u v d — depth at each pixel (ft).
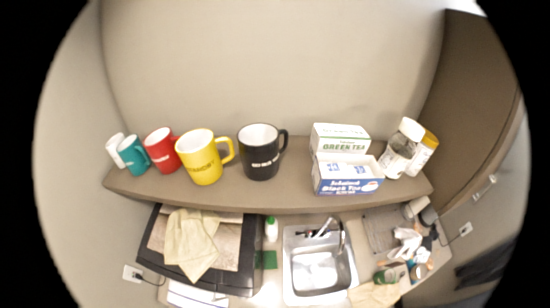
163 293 1.163
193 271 1.018
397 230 2.057
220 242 1.304
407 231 1.956
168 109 1.124
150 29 0.546
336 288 1.746
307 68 0.978
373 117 1.266
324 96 1.142
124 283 0.626
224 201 0.847
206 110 1.188
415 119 1.235
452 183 0.739
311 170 1.041
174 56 0.794
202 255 1.158
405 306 1.930
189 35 0.704
